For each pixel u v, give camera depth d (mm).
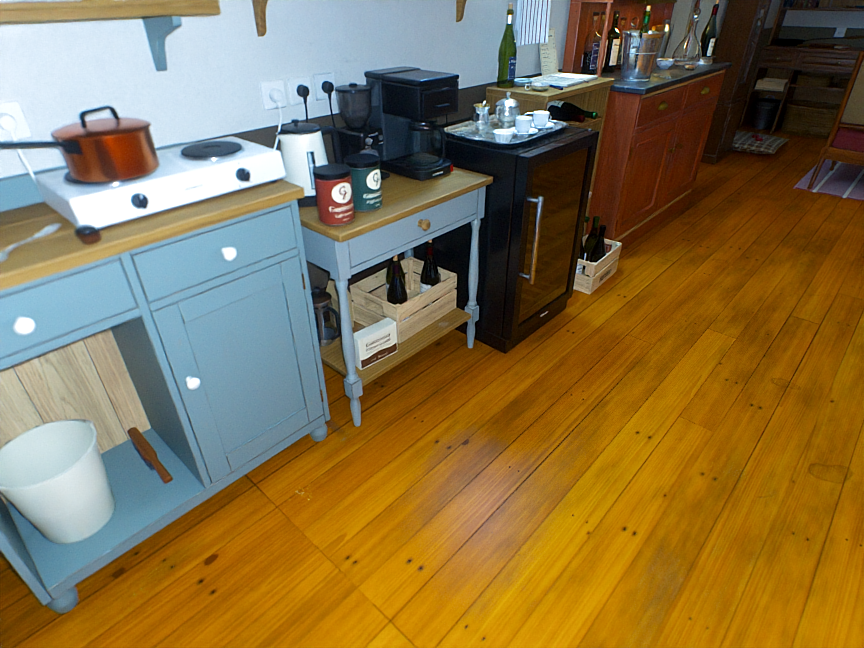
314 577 1389
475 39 2186
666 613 1302
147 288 1148
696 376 2088
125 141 1087
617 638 1253
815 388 2020
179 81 1409
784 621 1283
